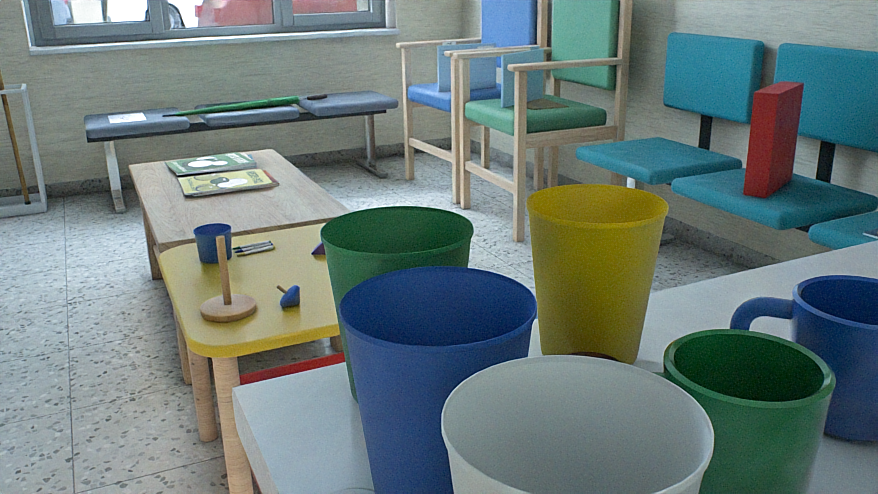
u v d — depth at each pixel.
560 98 3.638
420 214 0.412
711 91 2.936
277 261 1.737
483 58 3.929
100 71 4.058
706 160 2.819
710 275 2.941
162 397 2.159
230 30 4.359
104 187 4.229
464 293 0.328
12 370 2.318
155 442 1.950
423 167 4.623
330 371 0.430
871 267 0.562
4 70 3.868
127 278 3.014
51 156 4.075
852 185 2.532
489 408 0.246
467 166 3.710
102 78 4.072
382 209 0.413
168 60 4.186
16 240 3.474
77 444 1.945
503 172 4.477
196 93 4.298
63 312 2.717
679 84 3.086
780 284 0.535
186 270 1.693
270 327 1.414
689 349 0.328
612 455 0.253
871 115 2.349
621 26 3.238
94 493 1.759
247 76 4.390
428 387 0.267
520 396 0.251
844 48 2.479
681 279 2.909
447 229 0.405
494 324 0.324
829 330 0.343
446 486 0.286
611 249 0.386
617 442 0.251
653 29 3.282
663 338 0.461
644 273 0.401
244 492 1.486
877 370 0.337
